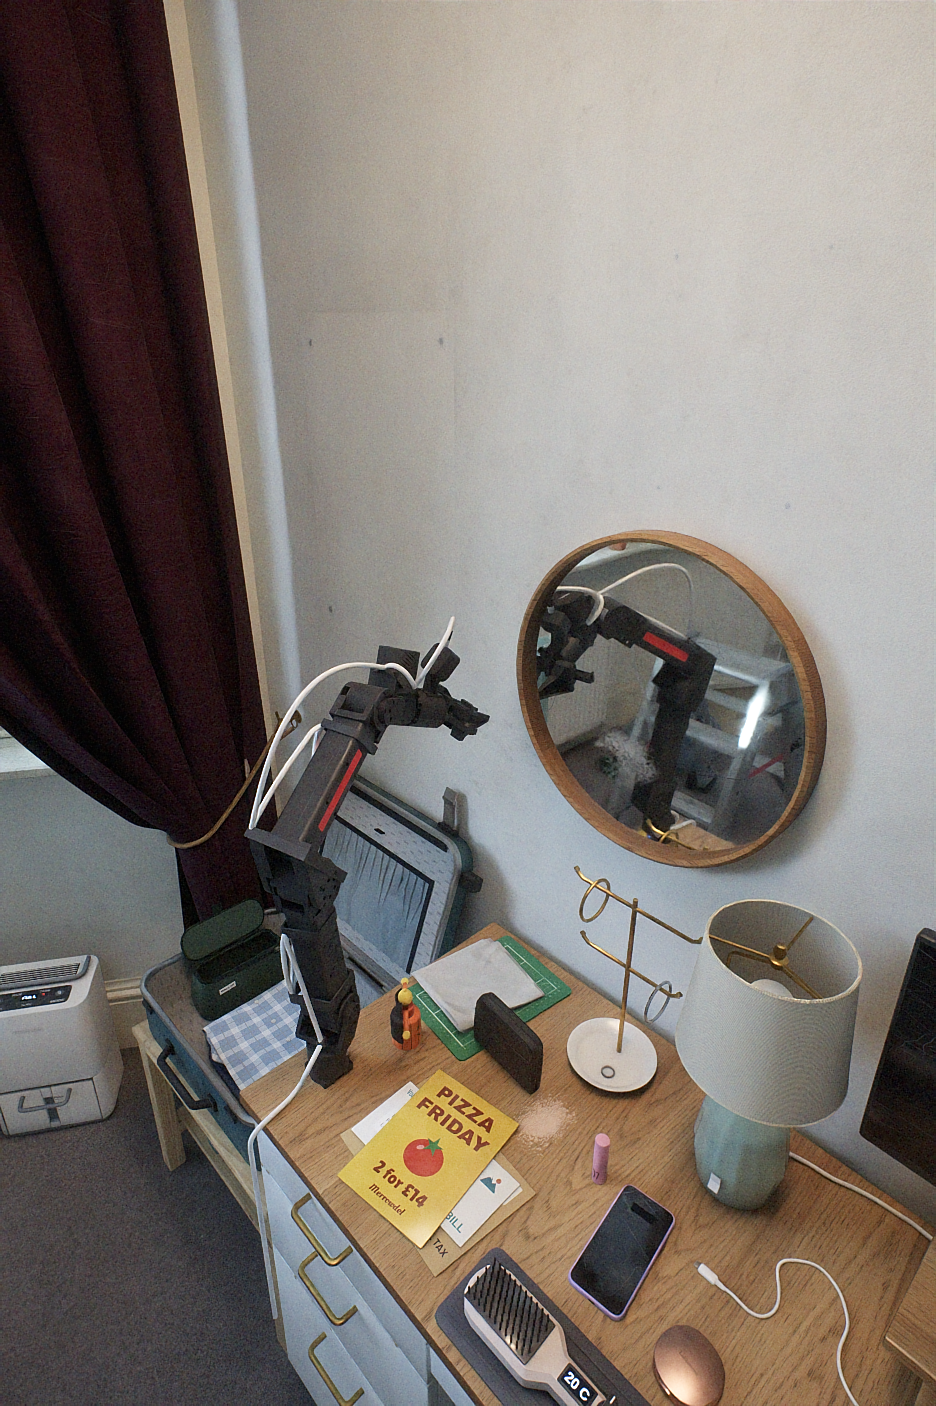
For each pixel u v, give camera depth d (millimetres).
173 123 1298
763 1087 886
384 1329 1055
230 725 1840
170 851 1982
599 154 955
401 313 1267
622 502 1070
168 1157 1852
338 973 1143
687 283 922
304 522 1646
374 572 1521
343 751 1058
